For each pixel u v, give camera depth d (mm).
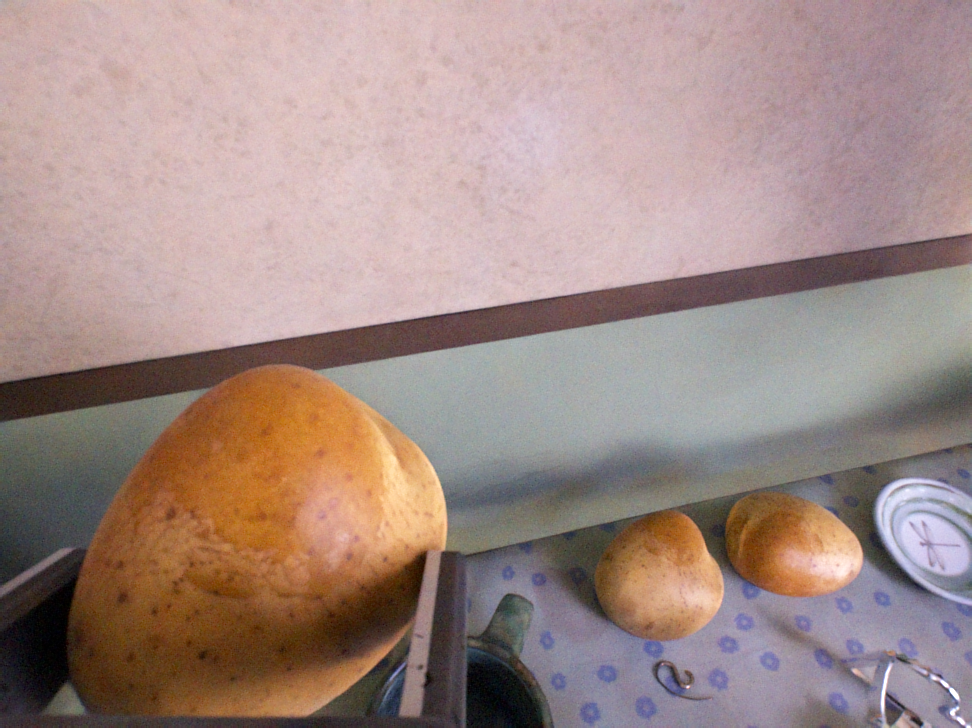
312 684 111
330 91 191
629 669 363
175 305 242
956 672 362
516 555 417
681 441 444
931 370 449
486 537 501
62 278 220
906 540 411
